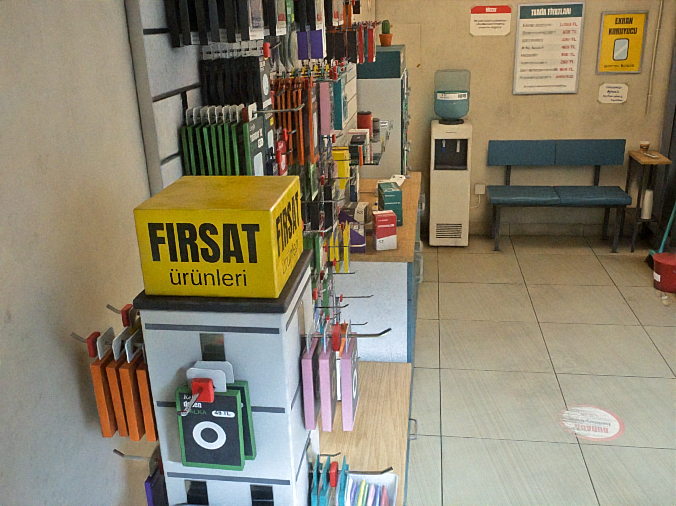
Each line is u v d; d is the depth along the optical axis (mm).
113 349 766
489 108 5200
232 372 713
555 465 2742
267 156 1369
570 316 4045
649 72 4944
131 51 983
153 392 753
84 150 854
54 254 790
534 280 4594
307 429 799
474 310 4173
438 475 2710
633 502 2524
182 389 707
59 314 803
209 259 691
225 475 780
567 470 2710
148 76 990
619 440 2884
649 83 4971
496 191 5148
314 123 1604
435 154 5135
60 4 794
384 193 2953
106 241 917
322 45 1647
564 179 5310
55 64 785
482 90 5160
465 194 5103
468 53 5079
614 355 3580
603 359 3544
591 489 2599
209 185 767
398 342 2792
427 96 5235
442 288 4521
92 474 889
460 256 5092
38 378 762
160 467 882
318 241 2086
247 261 686
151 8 1003
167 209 679
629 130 5109
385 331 773
